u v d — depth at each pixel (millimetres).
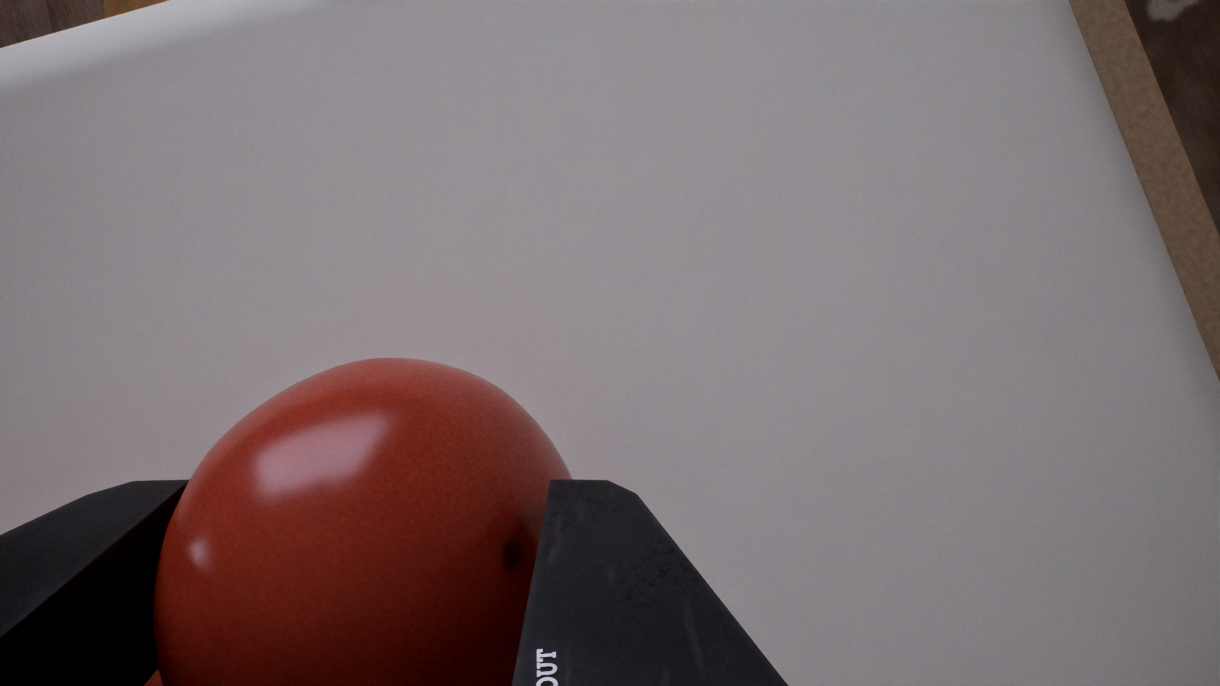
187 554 107
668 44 192
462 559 113
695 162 189
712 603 92
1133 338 183
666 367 183
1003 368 182
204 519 108
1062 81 190
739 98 191
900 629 176
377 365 133
